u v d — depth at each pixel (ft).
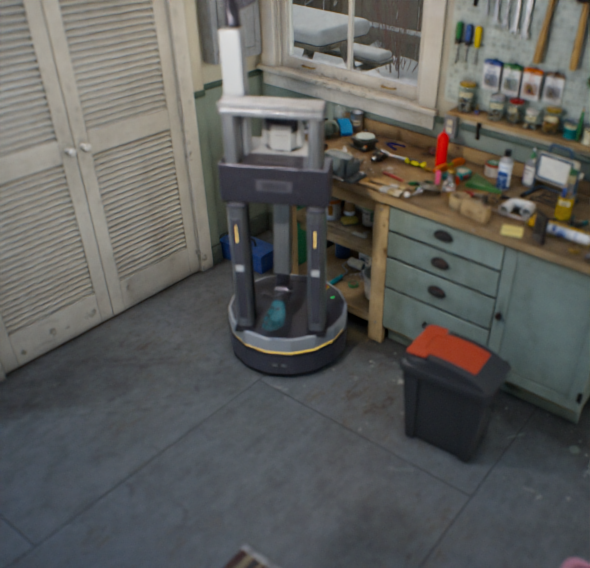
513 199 9.699
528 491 9.210
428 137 11.429
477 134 10.879
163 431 9.789
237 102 8.525
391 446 9.772
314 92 12.433
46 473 9.045
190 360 11.145
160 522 8.493
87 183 10.519
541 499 9.107
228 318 12.173
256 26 12.122
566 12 9.179
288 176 9.015
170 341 11.535
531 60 9.771
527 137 10.451
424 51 10.716
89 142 10.279
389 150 11.424
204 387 10.616
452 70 10.577
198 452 9.490
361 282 12.428
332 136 11.835
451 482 9.272
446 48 10.541
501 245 9.343
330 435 9.893
